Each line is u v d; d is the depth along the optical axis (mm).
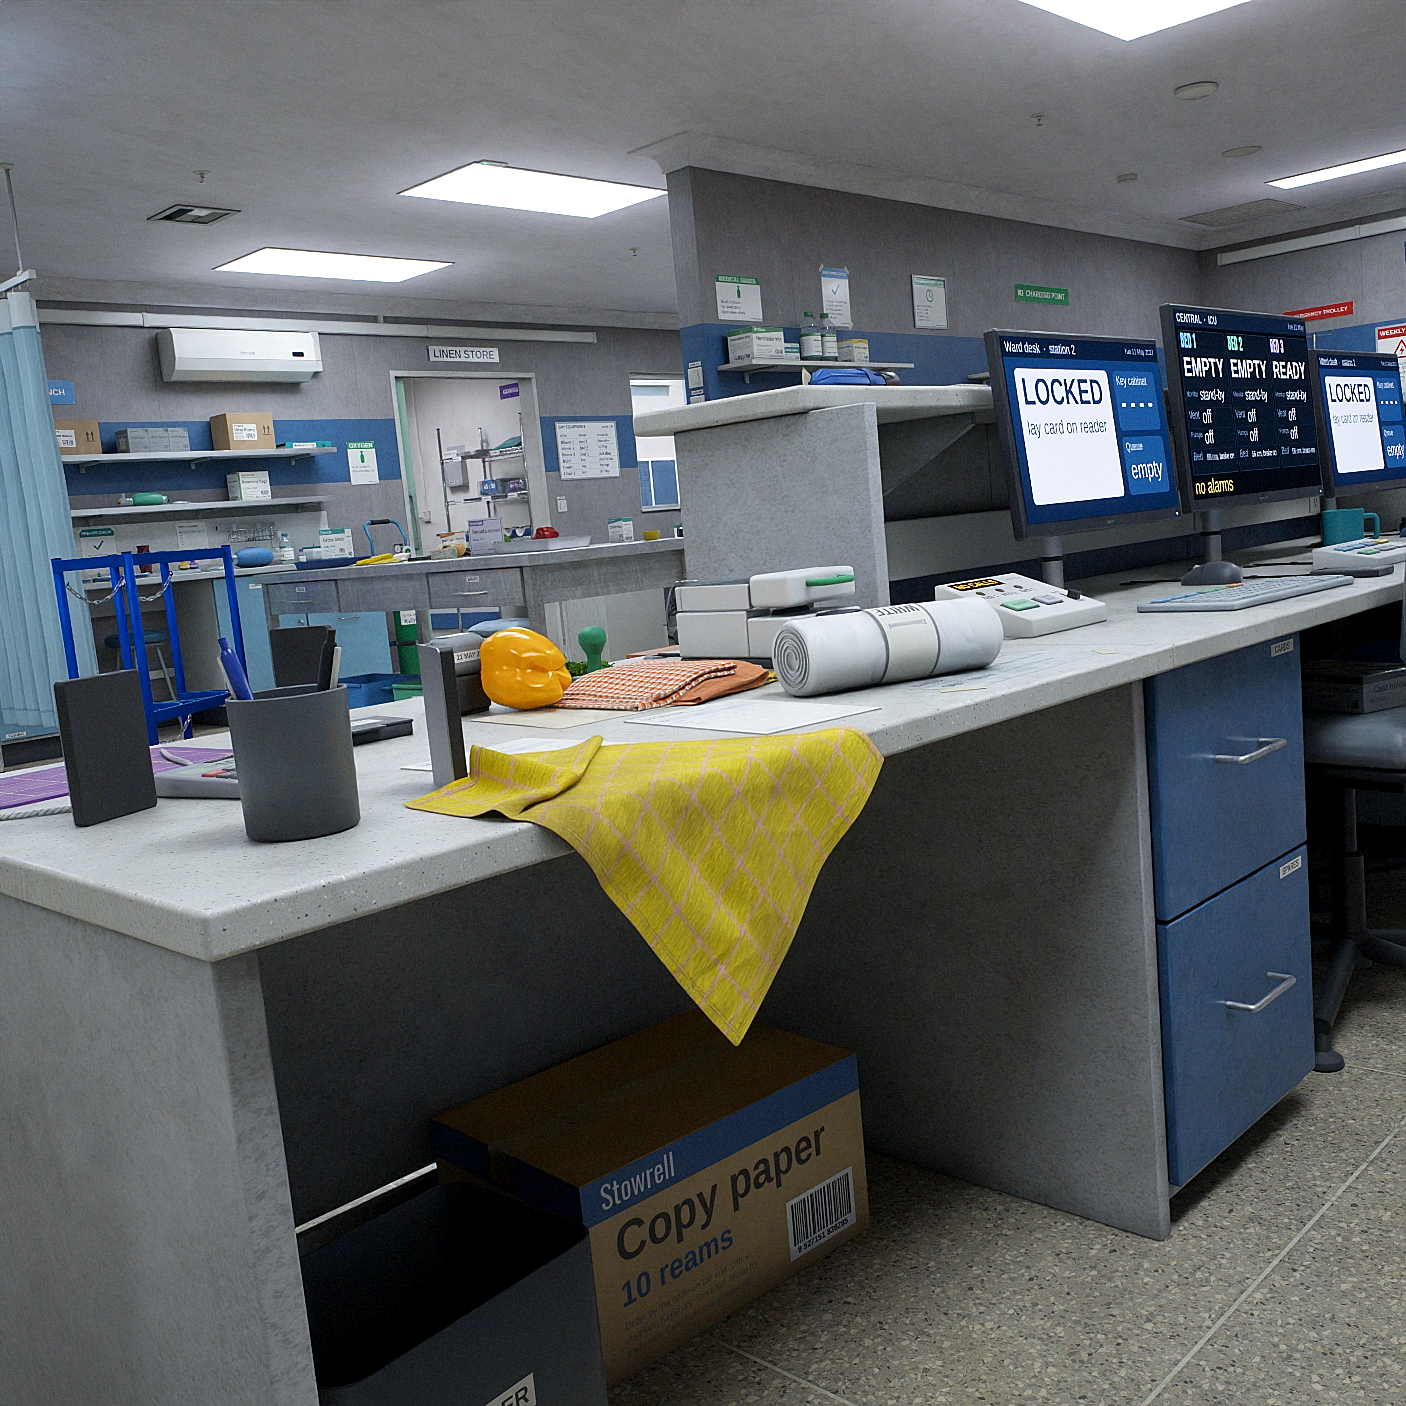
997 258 7938
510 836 924
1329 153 7573
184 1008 855
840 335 6943
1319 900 2930
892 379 2300
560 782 1012
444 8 4381
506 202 6946
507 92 5262
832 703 1377
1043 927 1761
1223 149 7253
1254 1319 1542
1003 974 1815
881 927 1946
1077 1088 1763
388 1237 1340
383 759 1279
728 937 1067
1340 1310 1544
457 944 1795
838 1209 1769
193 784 1154
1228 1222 1747
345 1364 1304
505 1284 1373
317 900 823
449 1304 1398
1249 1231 1722
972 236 7752
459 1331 1142
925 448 2299
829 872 1997
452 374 9761
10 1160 1143
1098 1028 1728
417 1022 1754
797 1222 1717
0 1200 1180
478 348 9915
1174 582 2560
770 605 1698
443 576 4800
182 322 8323
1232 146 7204
